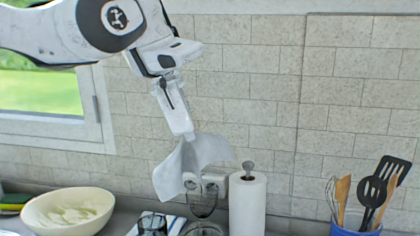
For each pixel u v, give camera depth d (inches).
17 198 50.69
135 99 44.01
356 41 35.11
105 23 19.39
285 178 43.50
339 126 39.02
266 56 38.00
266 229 46.48
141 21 21.15
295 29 36.19
